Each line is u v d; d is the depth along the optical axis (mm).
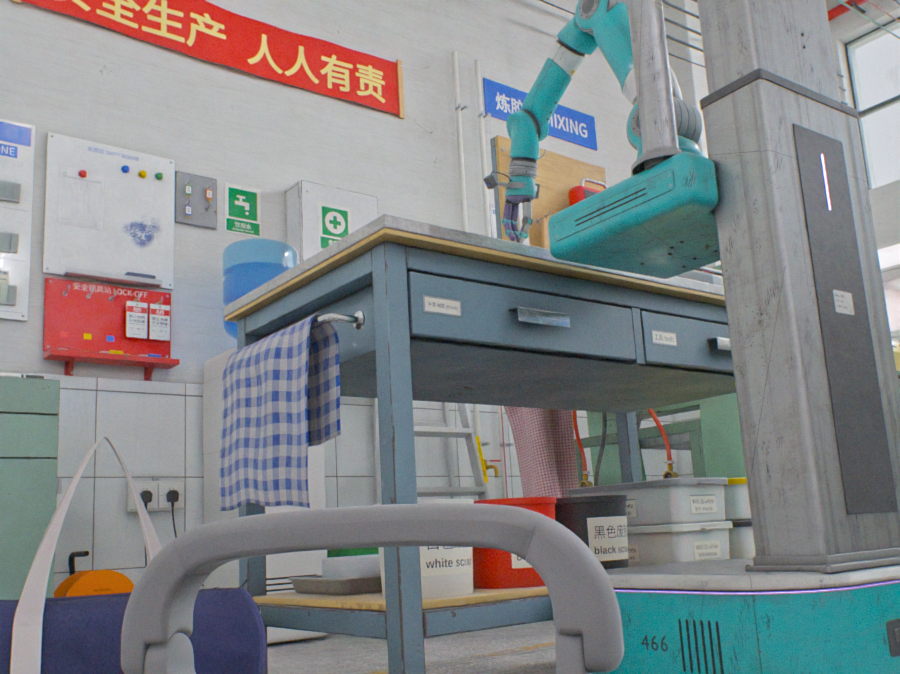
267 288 1617
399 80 3968
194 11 3375
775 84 1230
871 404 1210
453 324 1392
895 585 1119
